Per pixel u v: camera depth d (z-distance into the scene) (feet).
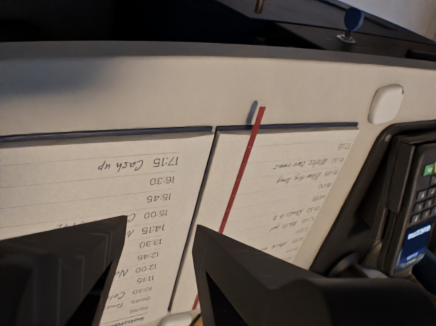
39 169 0.608
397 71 0.985
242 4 1.506
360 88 0.948
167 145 0.713
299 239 1.239
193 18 1.663
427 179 1.155
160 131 0.714
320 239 1.392
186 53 0.667
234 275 0.252
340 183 1.201
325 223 1.327
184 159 0.757
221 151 0.805
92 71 0.581
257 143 0.835
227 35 1.426
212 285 0.309
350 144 1.036
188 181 0.806
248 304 0.221
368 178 1.240
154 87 0.657
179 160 0.751
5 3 2.412
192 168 0.789
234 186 0.886
